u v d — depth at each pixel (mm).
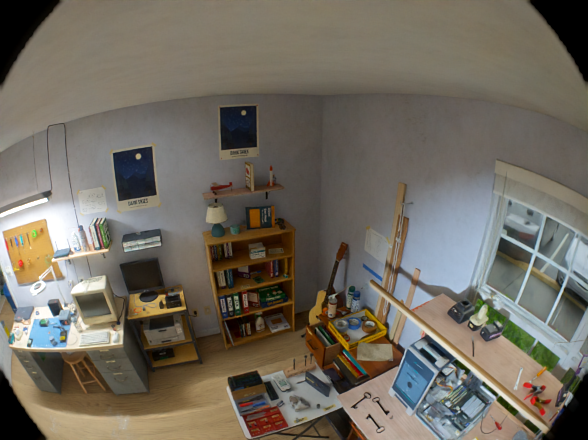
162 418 1851
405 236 1852
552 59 193
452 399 1226
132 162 2043
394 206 1958
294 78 1252
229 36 470
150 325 2277
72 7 120
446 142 1425
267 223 2574
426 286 1761
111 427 1566
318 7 323
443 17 271
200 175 2349
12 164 1400
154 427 1734
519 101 759
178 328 2326
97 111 1597
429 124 1509
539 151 875
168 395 2114
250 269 2871
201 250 2597
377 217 2157
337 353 2154
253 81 1336
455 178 1422
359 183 2296
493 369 898
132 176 2084
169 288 2522
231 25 398
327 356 2114
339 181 2566
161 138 2087
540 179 893
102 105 1308
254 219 2534
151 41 402
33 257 1777
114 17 227
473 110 1190
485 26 240
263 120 2402
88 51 321
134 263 2189
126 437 1527
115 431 1541
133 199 2154
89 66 423
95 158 1876
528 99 642
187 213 2417
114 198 2072
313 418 1427
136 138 1990
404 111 1672
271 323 3061
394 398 1352
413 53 542
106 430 1506
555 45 128
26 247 1707
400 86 1267
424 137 1573
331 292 2696
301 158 2692
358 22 380
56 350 1498
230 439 1769
